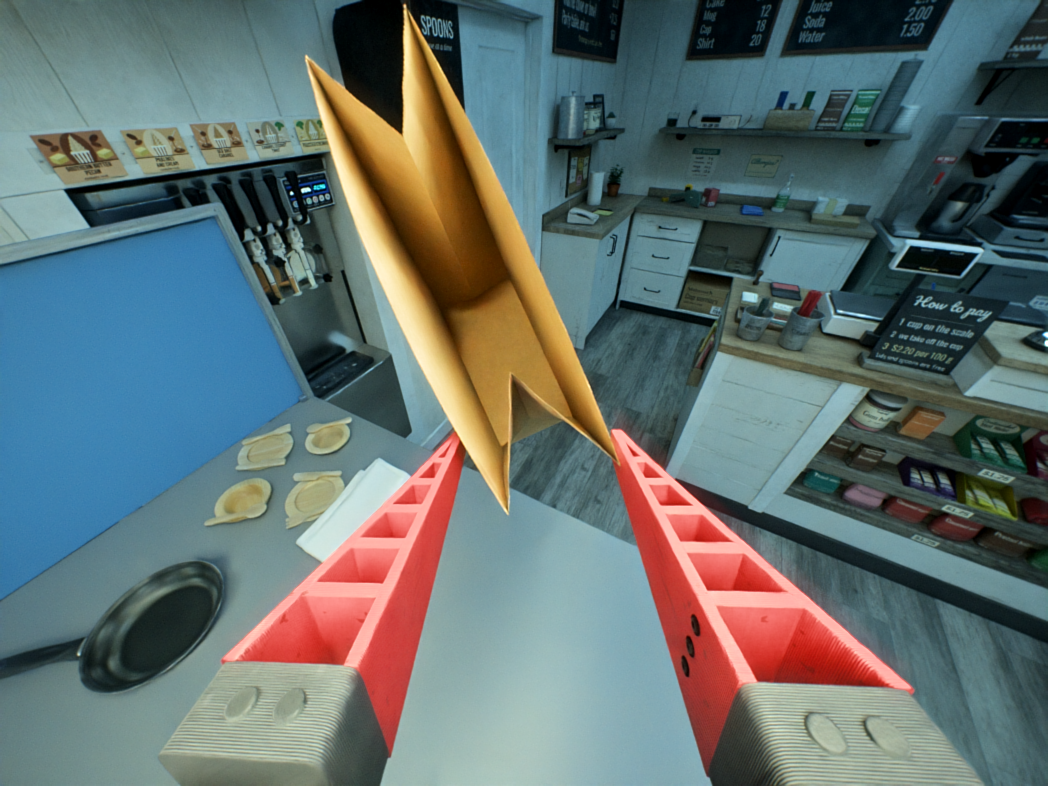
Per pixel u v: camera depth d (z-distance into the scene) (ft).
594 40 7.702
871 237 7.576
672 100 9.011
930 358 3.634
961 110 7.003
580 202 9.778
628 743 1.733
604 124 8.614
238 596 2.267
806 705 0.169
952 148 6.648
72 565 2.432
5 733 1.789
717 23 7.914
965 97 6.899
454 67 3.416
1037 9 5.865
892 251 7.006
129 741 1.761
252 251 3.384
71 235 2.030
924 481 4.289
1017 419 3.357
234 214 2.901
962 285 6.920
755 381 4.428
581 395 0.577
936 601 4.816
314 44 3.190
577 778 1.646
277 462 3.019
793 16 7.379
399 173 0.582
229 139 2.813
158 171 2.526
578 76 7.616
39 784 1.654
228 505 2.701
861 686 0.175
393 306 0.447
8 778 1.669
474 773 1.663
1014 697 4.050
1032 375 3.214
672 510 0.311
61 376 2.204
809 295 3.881
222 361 2.966
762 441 4.828
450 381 0.647
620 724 1.785
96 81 2.227
